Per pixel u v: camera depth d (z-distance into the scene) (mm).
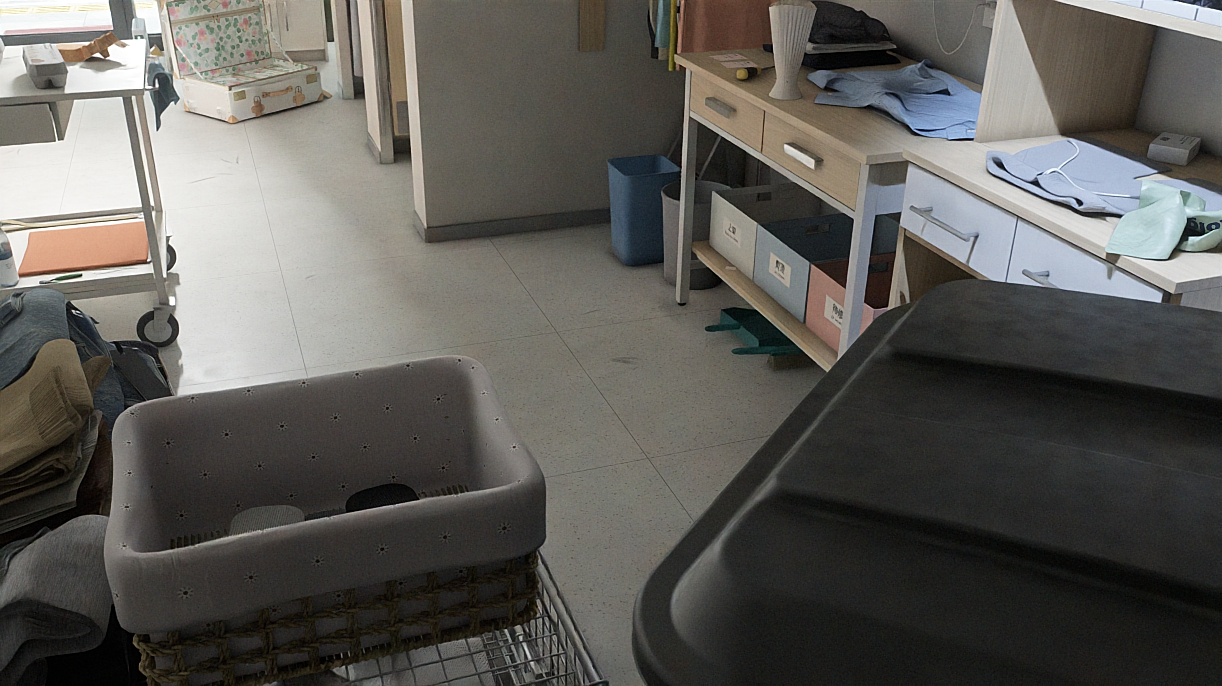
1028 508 680
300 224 4451
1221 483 696
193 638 1050
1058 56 2485
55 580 1318
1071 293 1023
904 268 2592
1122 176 2285
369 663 1411
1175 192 1927
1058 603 622
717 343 3546
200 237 4309
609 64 4242
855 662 614
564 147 4323
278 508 1271
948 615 617
